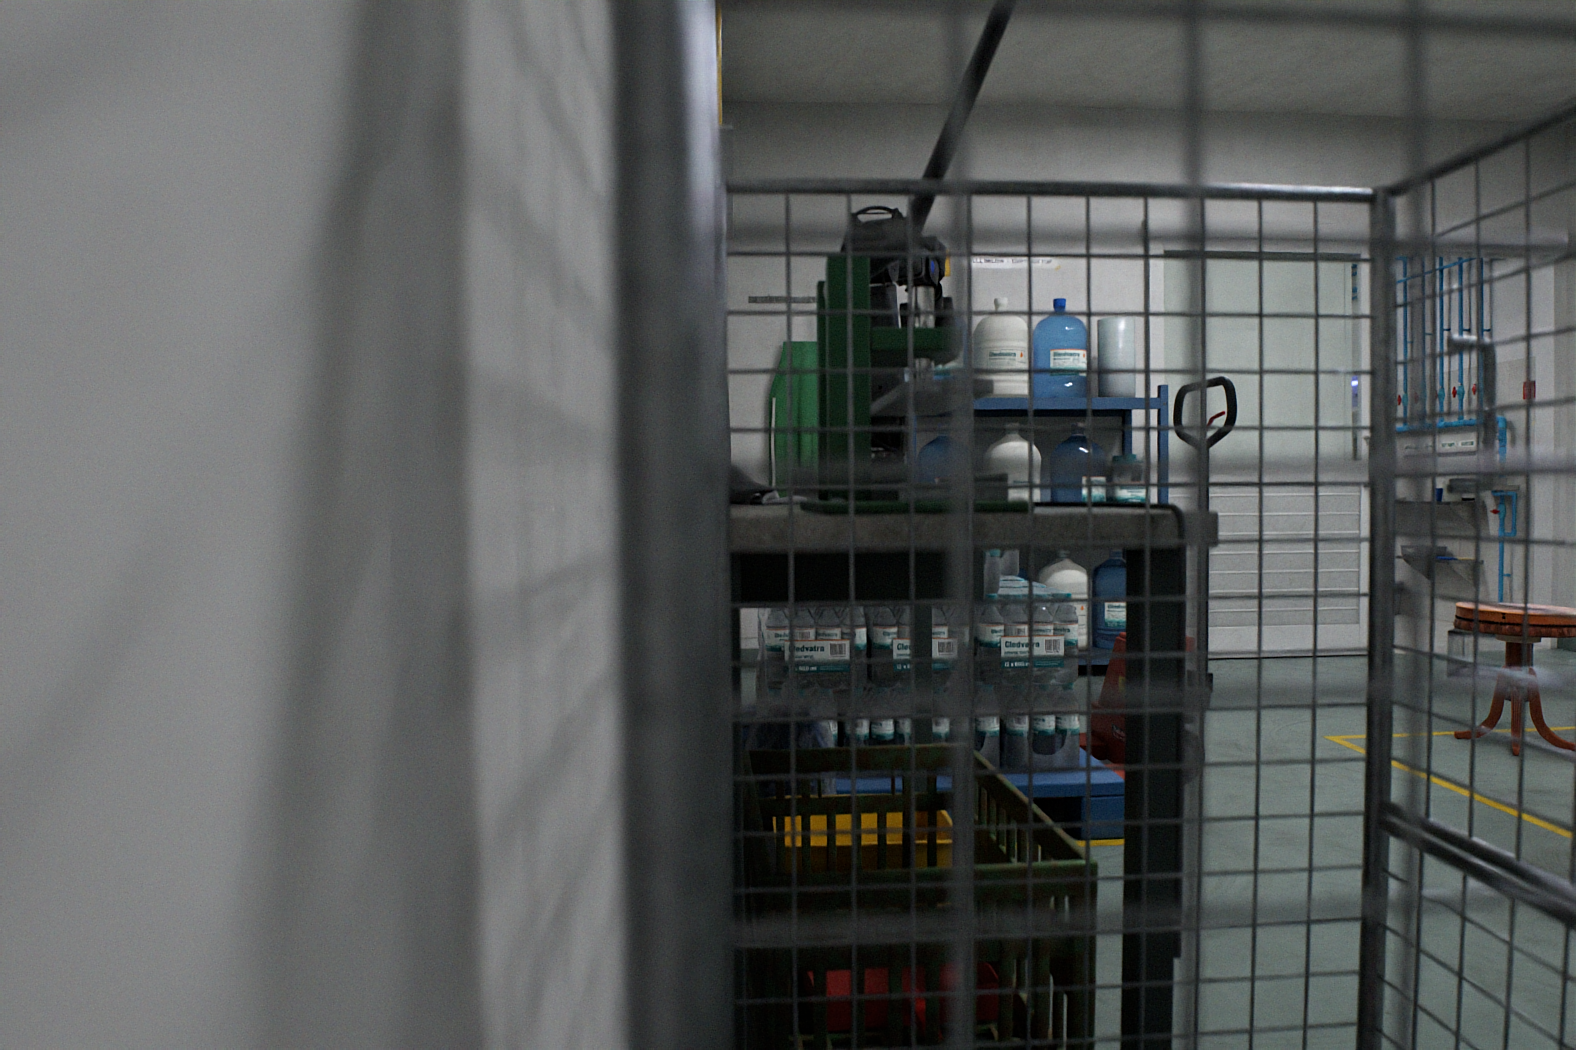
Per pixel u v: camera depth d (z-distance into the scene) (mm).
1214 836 2488
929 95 4884
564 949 313
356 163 145
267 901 115
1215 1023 1602
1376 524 872
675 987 202
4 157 73
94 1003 82
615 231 202
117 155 87
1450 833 784
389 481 159
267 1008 114
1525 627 711
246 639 111
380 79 155
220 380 106
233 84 108
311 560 129
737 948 859
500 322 237
